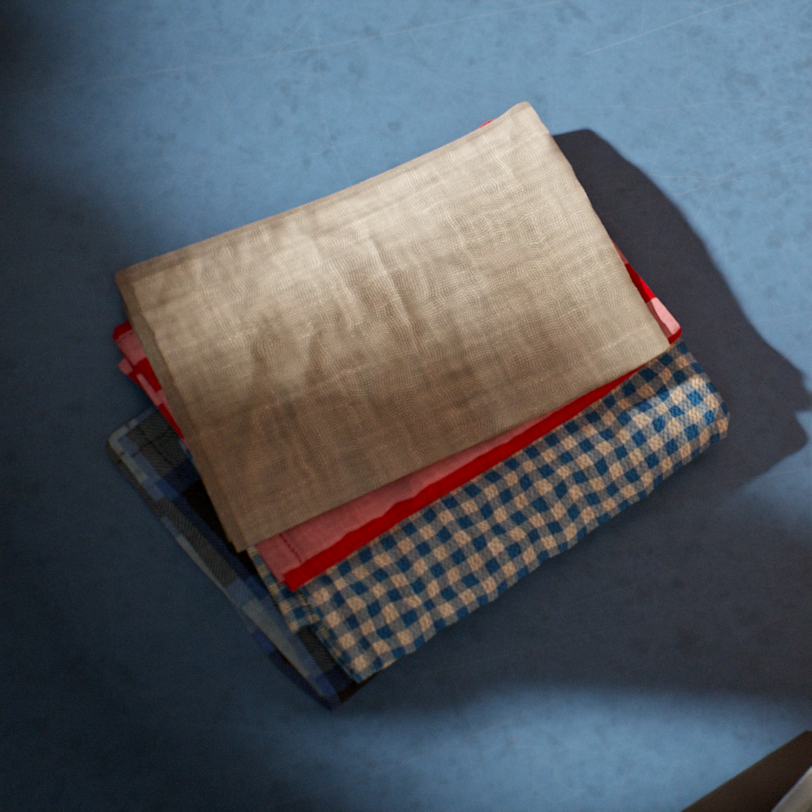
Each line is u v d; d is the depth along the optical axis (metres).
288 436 0.834
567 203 0.882
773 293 0.911
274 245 0.884
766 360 0.898
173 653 0.824
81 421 0.857
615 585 0.853
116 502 0.845
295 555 0.814
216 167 0.906
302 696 0.823
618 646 0.844
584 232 0.877
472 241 0.874
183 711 0.816
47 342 0.868
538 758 0.823
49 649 0.820
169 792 0.804
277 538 0.821
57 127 0.906
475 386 0.849
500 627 0.842
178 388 0.838
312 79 0.927
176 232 0.893
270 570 0.824
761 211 0.925
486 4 0.951
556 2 0.955
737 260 0.915
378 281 0.863
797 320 0.907
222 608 0.833
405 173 0.904
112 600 0.830
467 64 0.938
